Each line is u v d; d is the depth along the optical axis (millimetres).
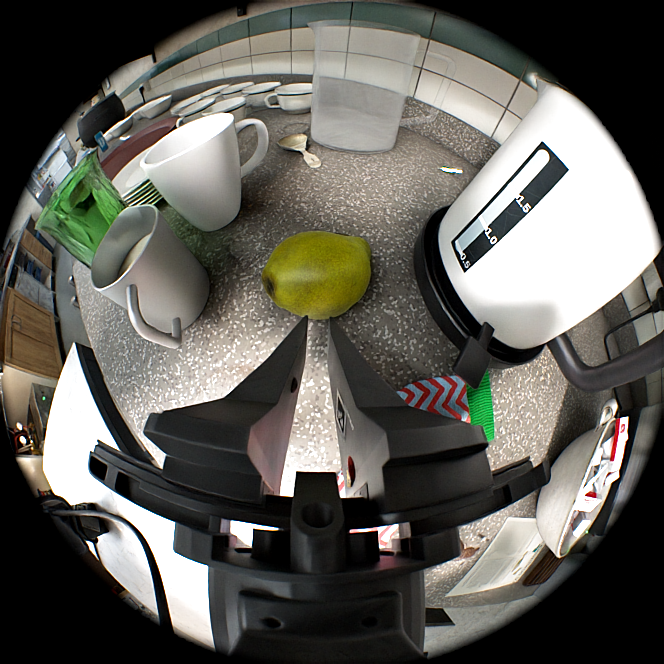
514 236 95
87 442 152
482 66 91
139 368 161
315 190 223
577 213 50
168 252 117
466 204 130
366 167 241
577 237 57
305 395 167
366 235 208
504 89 107
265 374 73
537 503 125
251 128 273
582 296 74
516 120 145
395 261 202
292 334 96
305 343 101
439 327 184
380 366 175
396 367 176
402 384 172
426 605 98
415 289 195
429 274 174
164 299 130
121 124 311
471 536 131
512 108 130
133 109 520
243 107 230
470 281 142
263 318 181
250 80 303
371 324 184
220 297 184
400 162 252
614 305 186
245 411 52
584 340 199
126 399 152
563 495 85
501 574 101
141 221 119
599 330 209
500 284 120
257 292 186
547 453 155
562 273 77
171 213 211
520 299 112
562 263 74
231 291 186
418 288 196
